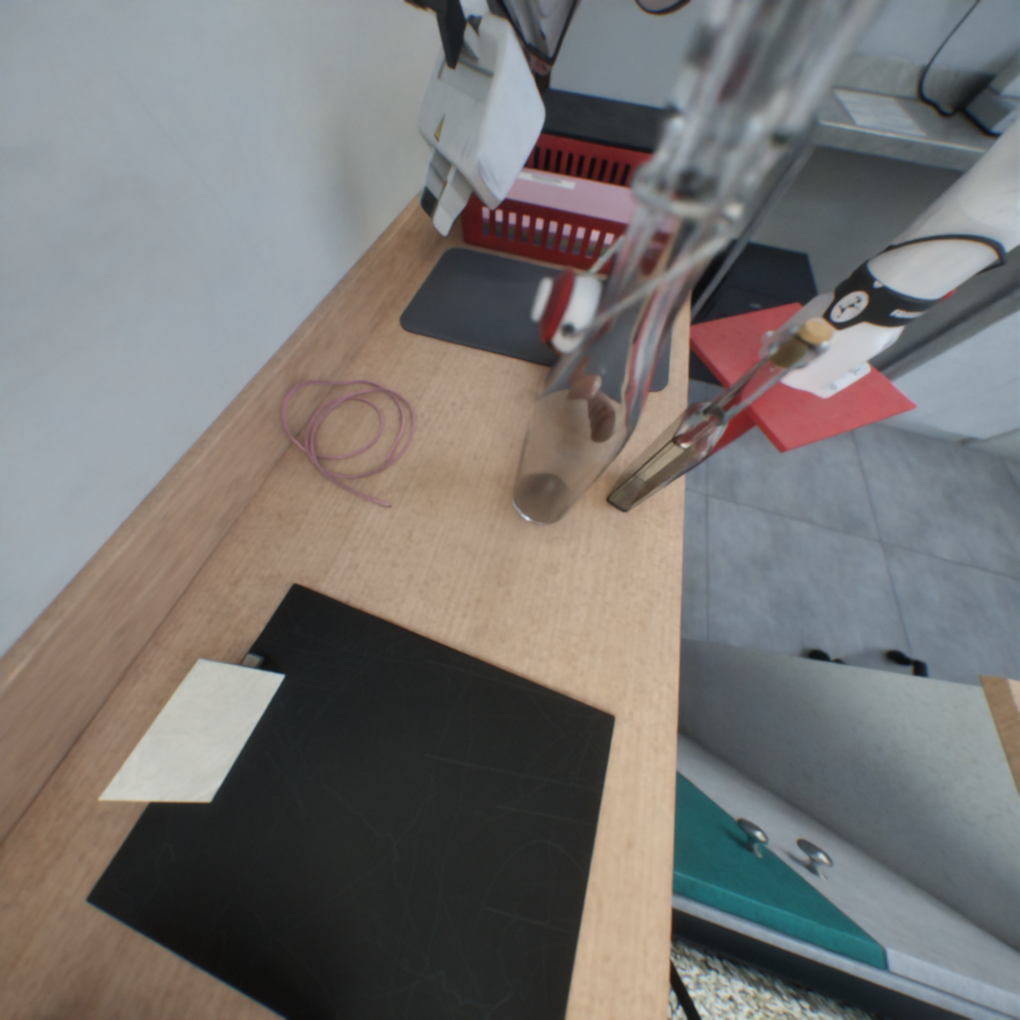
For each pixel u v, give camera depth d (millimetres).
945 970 268
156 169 164
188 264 189
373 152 305
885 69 879
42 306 142
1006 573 1248
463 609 238
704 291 1220
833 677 570
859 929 285
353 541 256
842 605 1157
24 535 156
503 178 218
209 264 200
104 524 186
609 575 255
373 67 277
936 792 415
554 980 160
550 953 163
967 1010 256
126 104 148
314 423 305
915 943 290
